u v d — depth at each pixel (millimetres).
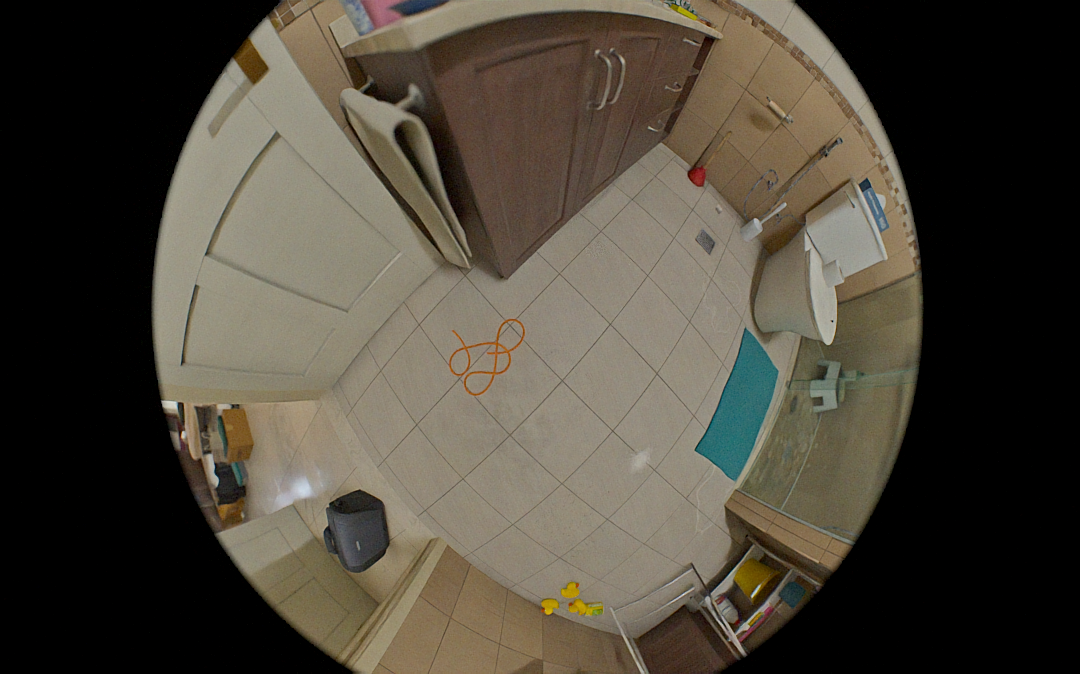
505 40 164
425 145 238
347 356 787
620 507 701
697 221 1008
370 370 839
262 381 378
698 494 684
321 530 567
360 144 406
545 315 893
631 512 691
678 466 731
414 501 701
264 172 167
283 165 200
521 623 401
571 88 313
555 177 546
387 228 573
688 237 981
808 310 471
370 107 188
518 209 533
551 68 246
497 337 863
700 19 284
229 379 226
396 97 256
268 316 344
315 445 726
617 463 752
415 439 775
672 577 549
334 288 543
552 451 771
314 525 567
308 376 612
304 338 522
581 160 570
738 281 926
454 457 762
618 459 756
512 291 916
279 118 126
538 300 907
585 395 821
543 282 924
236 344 247
